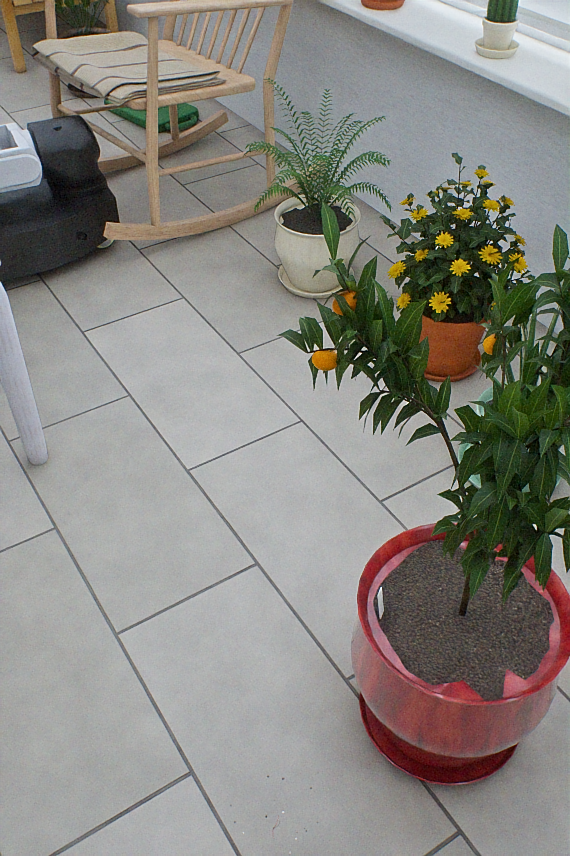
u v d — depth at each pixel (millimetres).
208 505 1724
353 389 1997
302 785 1296
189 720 1375
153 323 2194
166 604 1543
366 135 2545
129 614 1527
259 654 1466
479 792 1288
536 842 1234
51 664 1451
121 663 1453
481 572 857
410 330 839
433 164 2330
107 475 1786
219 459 1822
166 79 2251
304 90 2743
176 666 1448
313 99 2717
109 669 1444
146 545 1646
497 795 1285
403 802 1277
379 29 2311
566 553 878
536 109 1944
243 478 1780
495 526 797
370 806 1272
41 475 1786
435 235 1847
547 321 2176
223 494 1746
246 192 2732
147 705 1394
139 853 1222
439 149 2285
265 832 1244
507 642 1158
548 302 874
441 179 2324
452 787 1294
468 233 1768
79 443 1859
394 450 1844
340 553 1632
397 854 1221
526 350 1508
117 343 2130
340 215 2247
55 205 2317
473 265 1826
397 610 1197
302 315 2222
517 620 1185
